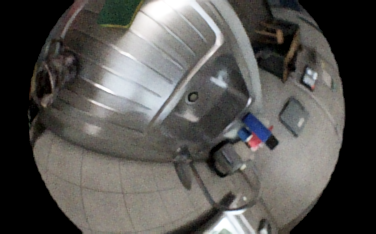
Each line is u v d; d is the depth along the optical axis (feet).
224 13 0.467
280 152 2.555
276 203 1.493
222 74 1.478
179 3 0.359
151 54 0.549
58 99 0.292
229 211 0.592
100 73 0.455
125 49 0.451
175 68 0.684
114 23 0.252
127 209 0.527
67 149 0.440
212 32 0.582
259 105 1.790
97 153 0.786
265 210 1.586
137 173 1.019
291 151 2.169
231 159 1.697
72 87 0.362
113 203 0.481
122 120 0.755
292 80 2.704
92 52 0.338
